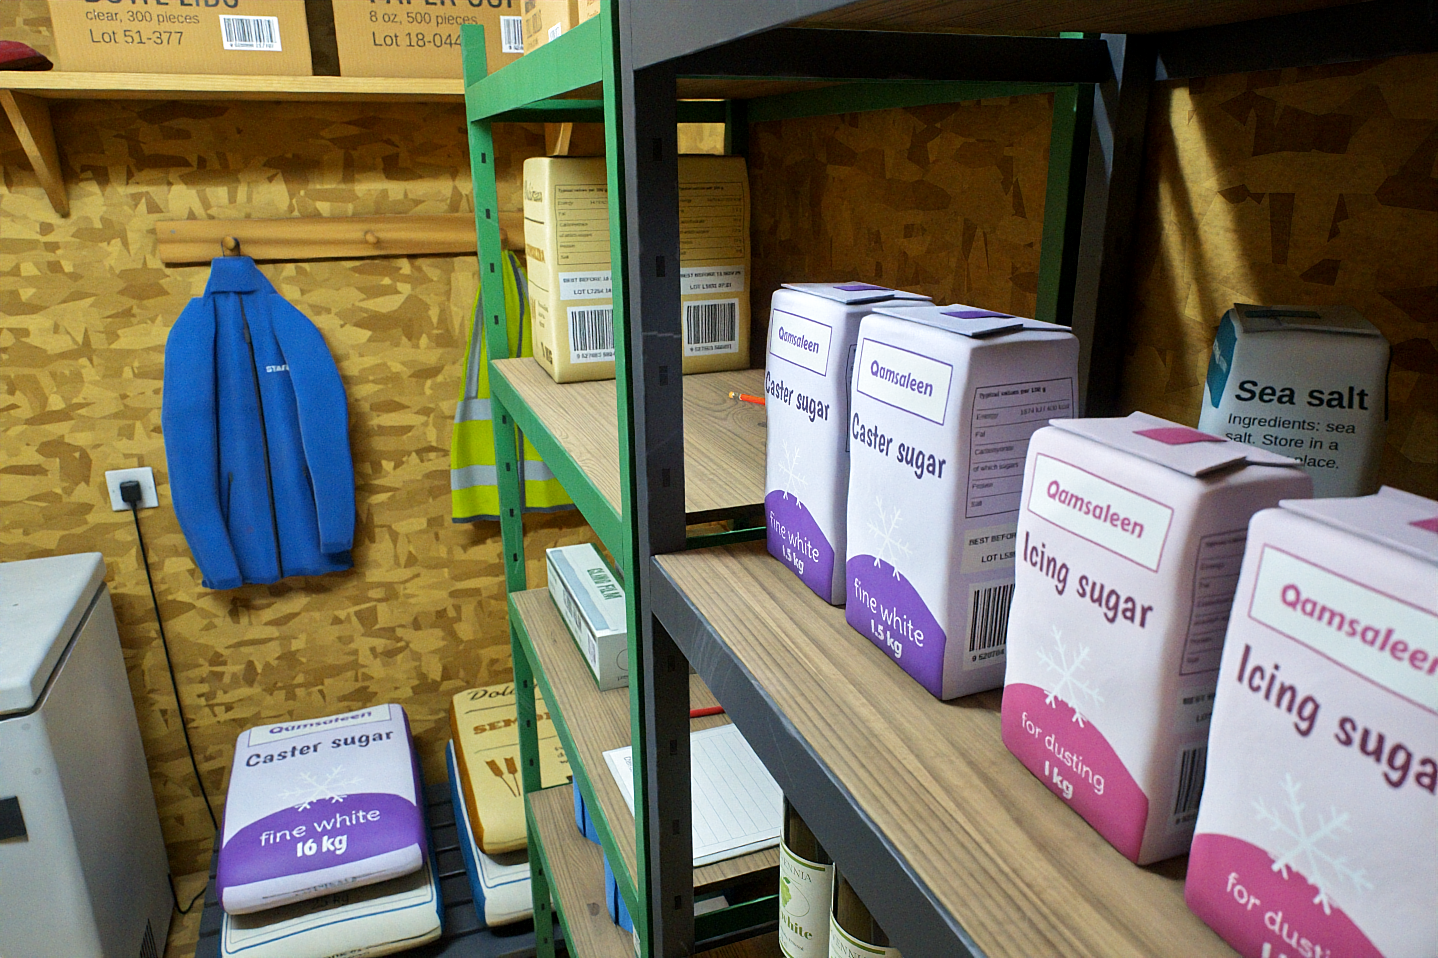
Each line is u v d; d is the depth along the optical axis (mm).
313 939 1789
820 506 643
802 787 511
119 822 1854
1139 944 372
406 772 2011
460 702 2269
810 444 642
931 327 514
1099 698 414
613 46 680
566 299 1294
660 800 814
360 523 2243
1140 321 833
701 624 642
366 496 2230
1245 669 344
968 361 481
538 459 2270
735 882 971
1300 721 323
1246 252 728
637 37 623
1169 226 792
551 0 1136
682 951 869
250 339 2000
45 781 1537
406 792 1952
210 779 2293
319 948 1788
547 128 2107
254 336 2000
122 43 1624
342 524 2152
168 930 2170
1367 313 647
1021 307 979
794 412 657
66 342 1943
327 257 2061
